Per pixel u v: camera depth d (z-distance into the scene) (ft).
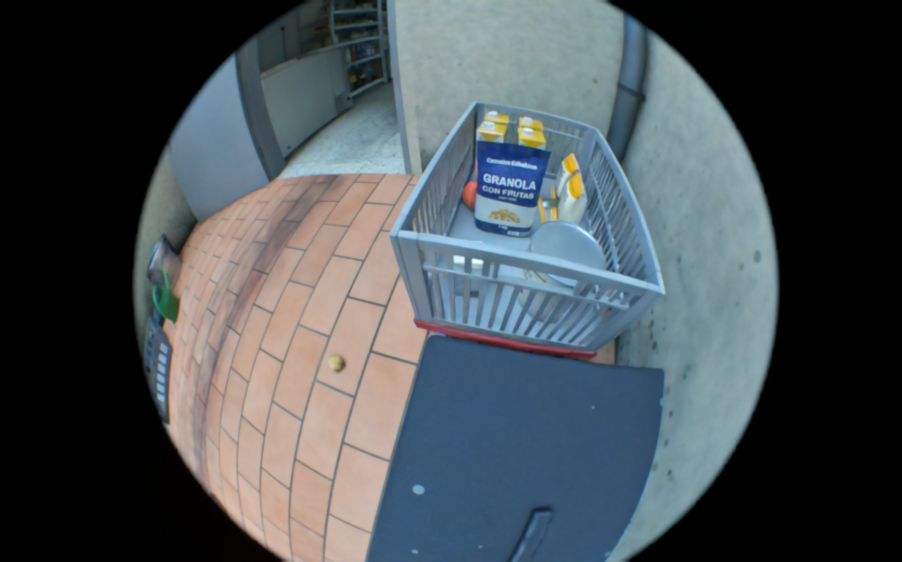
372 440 1.754
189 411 1.372
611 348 2.128
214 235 3.262
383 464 1.642
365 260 2.708
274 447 1.563
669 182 1.328
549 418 0.897
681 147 1.012
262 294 2.492
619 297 1.367
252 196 3.751
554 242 1.466
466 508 0.695
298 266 2.694
